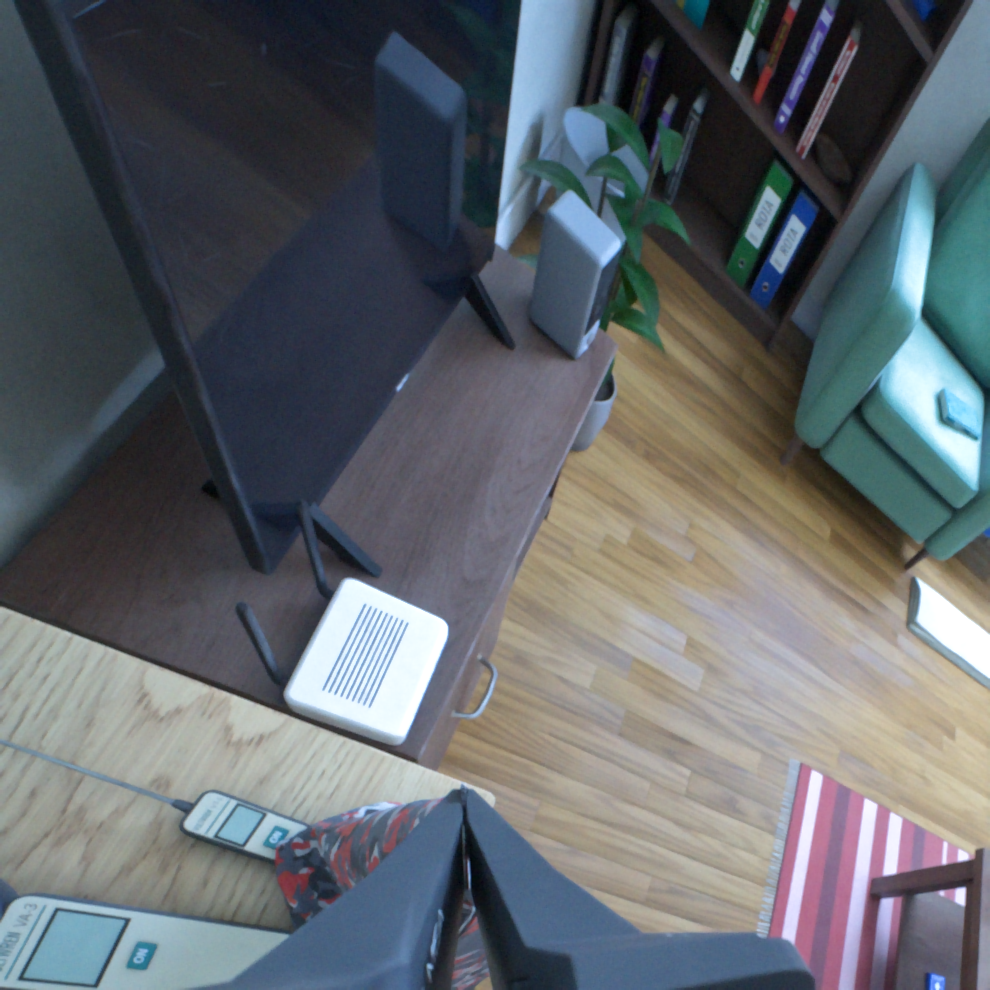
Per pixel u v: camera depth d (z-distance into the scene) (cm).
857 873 172.9
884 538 219.6
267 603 63.6
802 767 169.1
